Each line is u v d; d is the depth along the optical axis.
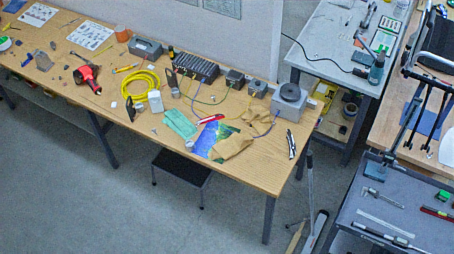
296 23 3.953
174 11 2.324
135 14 2.520
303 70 2.468
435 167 1.955
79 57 2.521
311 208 2.348
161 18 2.428
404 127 1.711
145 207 2.846
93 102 2.298
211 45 2.397
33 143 3.183
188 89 2.341
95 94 2.304
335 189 2.896
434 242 1.827
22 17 2.821
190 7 2.234
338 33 2.543
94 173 3.012
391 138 2.066
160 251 2.653
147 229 2.747
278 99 2.117
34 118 3.337
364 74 2.281
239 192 2.904
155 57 2.456
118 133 3.225
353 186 2.029
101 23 2.721
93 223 2.772
